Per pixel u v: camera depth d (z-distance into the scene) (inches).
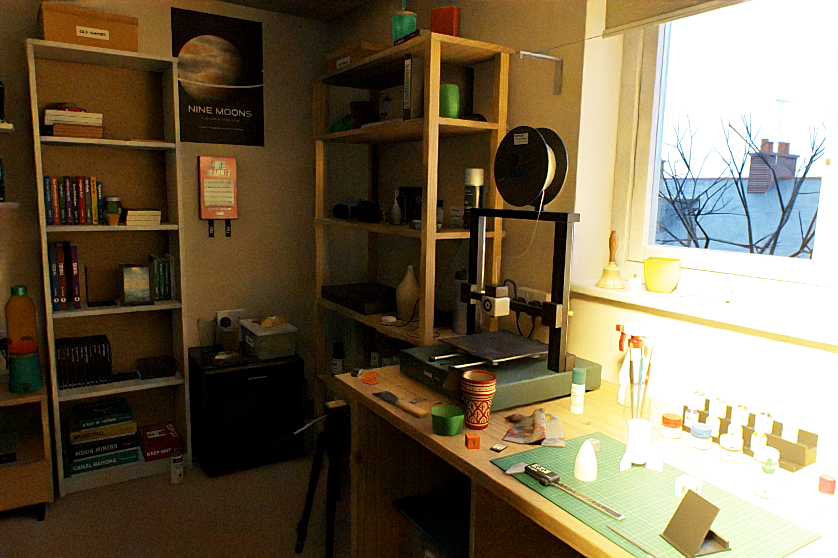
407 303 85.64
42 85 94.88
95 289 102.87
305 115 120.18
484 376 52.25
